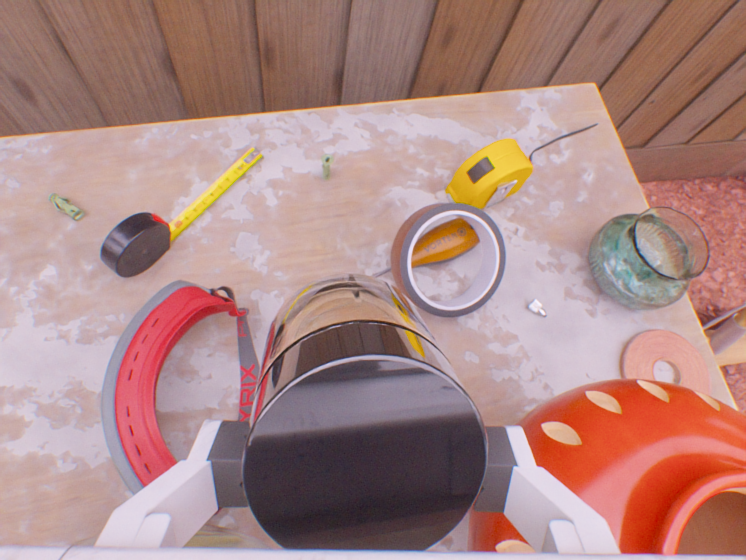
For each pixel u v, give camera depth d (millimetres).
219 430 141
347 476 123
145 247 392
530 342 445
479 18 626
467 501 130
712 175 1203
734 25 718
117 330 399
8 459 358
